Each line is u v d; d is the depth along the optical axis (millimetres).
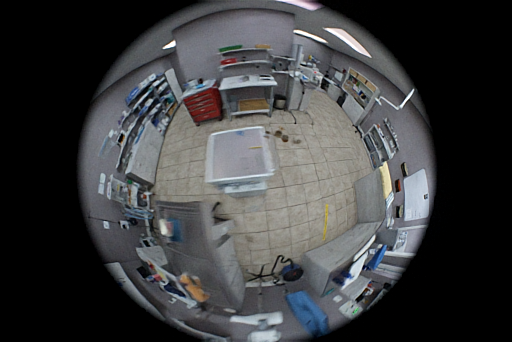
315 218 1429
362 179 1310
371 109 1159
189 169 1736
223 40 484
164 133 2145
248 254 1257
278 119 2101
